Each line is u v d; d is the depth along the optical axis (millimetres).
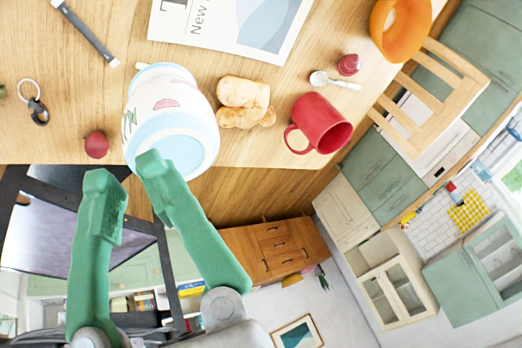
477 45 957
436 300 1481
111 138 283
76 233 85
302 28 266
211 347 55
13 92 154
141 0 166
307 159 549
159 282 1476
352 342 2031
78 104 219
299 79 340
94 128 256
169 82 150
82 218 90
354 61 302
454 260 1344
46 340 202
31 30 124
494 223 1086
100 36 174
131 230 626
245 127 341
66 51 164
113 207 102
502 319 989
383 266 1896
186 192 105
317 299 2330
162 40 207
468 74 448
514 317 893
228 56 265
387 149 1744
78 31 157
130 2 162
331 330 2075
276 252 2113
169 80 152
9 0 86
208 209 1987
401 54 307
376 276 1950
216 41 235
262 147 444
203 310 70
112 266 781
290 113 397
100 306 73
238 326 62
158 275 1511
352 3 250
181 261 1696
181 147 151
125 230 613
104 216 92
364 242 2352
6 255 430
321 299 2350
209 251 87
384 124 674
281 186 2183
